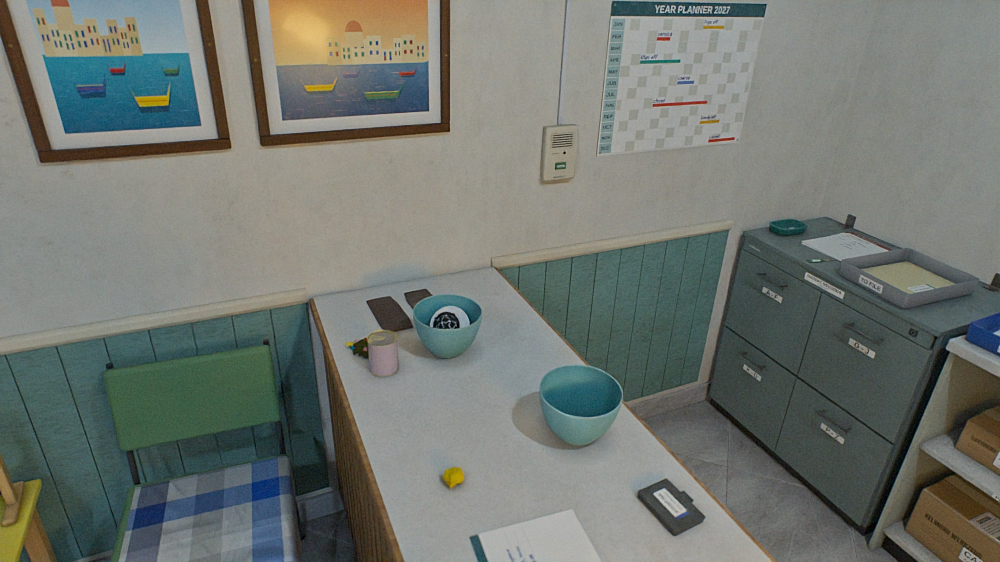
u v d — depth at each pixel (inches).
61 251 61.76
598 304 95.74
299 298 73.92
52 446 69.20
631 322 100.55
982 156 84.79
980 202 85.85
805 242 97.09
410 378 60.83
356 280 76.96
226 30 59.88
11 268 60.56
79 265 62.97
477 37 70.69
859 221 102.93
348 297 74.80
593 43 77.20
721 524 46.05
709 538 44.86
